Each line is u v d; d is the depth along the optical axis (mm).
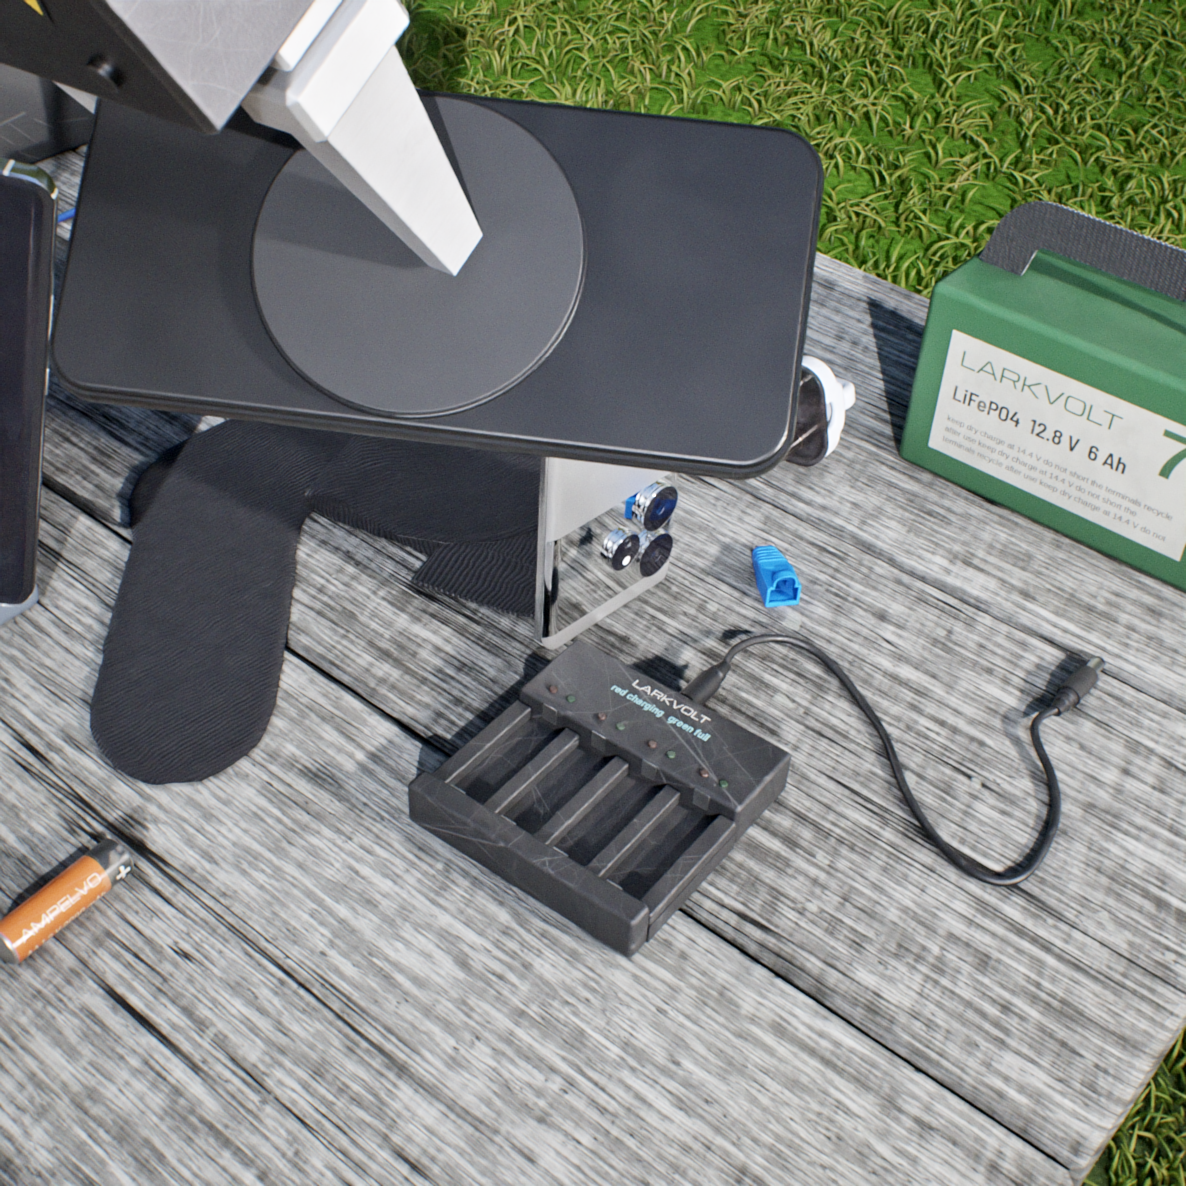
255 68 253
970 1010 522
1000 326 682
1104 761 610
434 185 303
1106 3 3275
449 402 318
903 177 2664
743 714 621
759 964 538
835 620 665
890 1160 480
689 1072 500
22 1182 464
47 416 749
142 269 328
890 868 566
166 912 538
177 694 611
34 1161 468
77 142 953
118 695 609
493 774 580
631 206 325
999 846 576
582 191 326
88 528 688
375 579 671
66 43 251
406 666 633
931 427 730
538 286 321
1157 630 669
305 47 261
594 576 637
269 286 324
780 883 558
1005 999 526
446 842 563
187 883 547
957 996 526
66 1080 489
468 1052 502
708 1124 487
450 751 602
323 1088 490
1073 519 705
